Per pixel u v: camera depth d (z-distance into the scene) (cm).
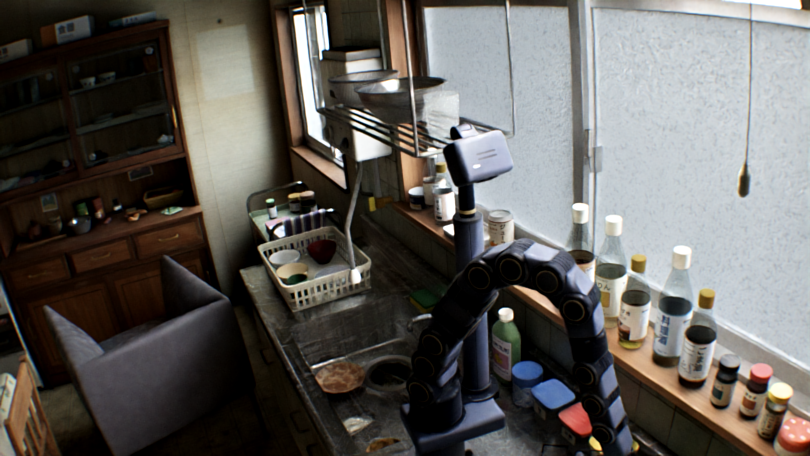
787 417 80.0
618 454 81.2
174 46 290.1
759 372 79.8
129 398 182.2
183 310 218.9
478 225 97.2
